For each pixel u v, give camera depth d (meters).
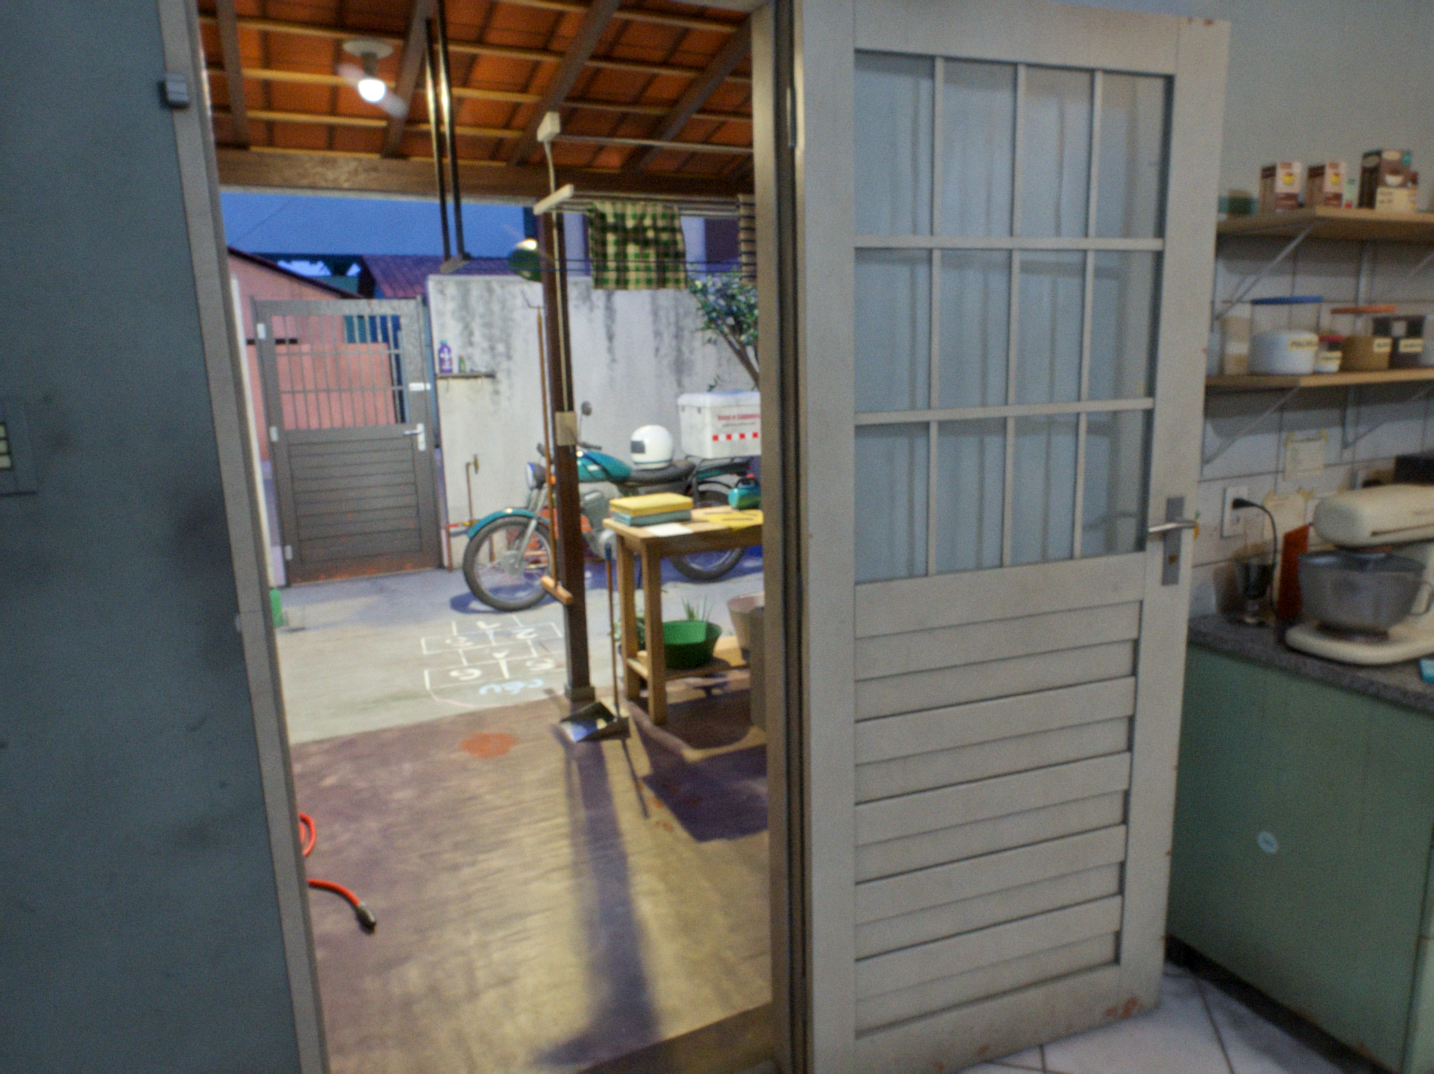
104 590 1.216
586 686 4.182
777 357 1.634
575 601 4.103
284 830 1.364
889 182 1.630
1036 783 1.885
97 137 1.136
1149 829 2.001
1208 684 2.077
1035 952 1.967
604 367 7.223
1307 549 2.184
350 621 5.585
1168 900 2.242
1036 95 1.737
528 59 3.062
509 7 2.751
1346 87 2.109
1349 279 2.226
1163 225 1.749
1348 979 1.860
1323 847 1.877
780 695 1.762
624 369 7.296
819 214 1.520
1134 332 1.782
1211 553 2.170
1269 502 2.228
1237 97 1.965
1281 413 2.197
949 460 1.789
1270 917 2.001
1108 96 1.813
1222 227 1.912
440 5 2.445
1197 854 2.152
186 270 1.198
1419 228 1.997
